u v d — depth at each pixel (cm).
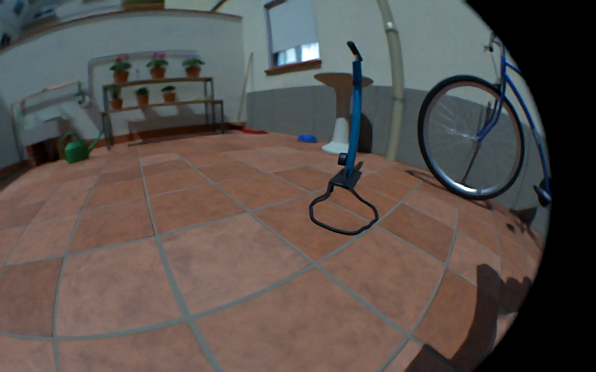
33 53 90.2
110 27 127.9
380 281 25.5
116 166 104.7
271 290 28.0
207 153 121.3
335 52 114.4
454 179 67.9
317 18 105.3
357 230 39.6
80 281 26.8
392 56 69.9
